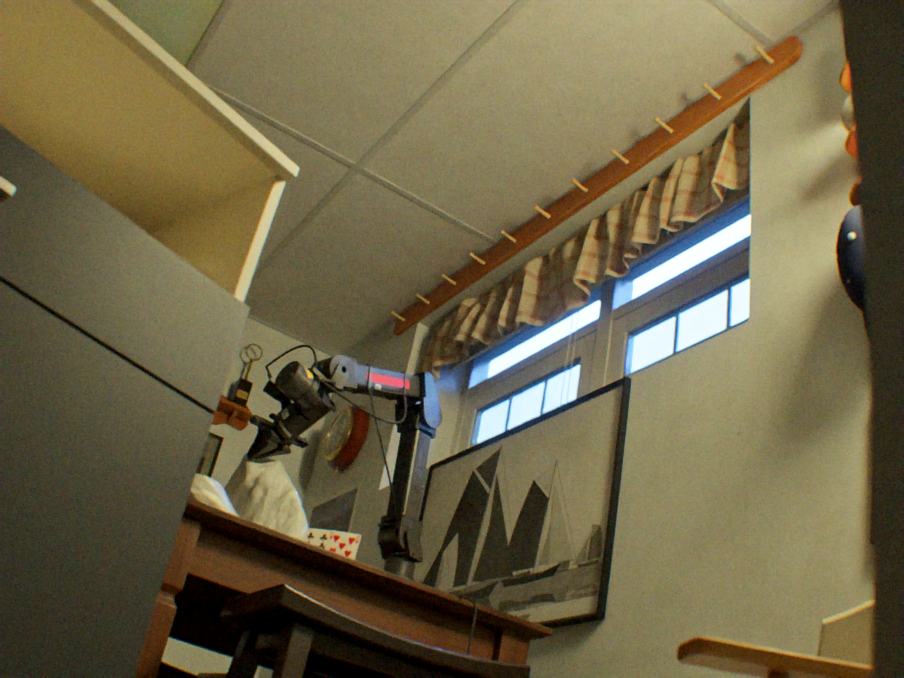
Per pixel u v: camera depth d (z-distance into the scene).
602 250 2.724
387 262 3.426
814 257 1.857
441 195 3.034
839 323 1.725
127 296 0.924
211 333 1.003
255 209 1.135
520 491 2.434
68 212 0.883
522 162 2.825
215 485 1.569
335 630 1.310
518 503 2.419
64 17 0.963
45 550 0.806
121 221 0.931
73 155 1.182
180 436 0.948
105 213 0.917
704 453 1.910
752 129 2.217
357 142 2.880
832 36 2.078
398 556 1.866
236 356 3.883
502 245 3.143
